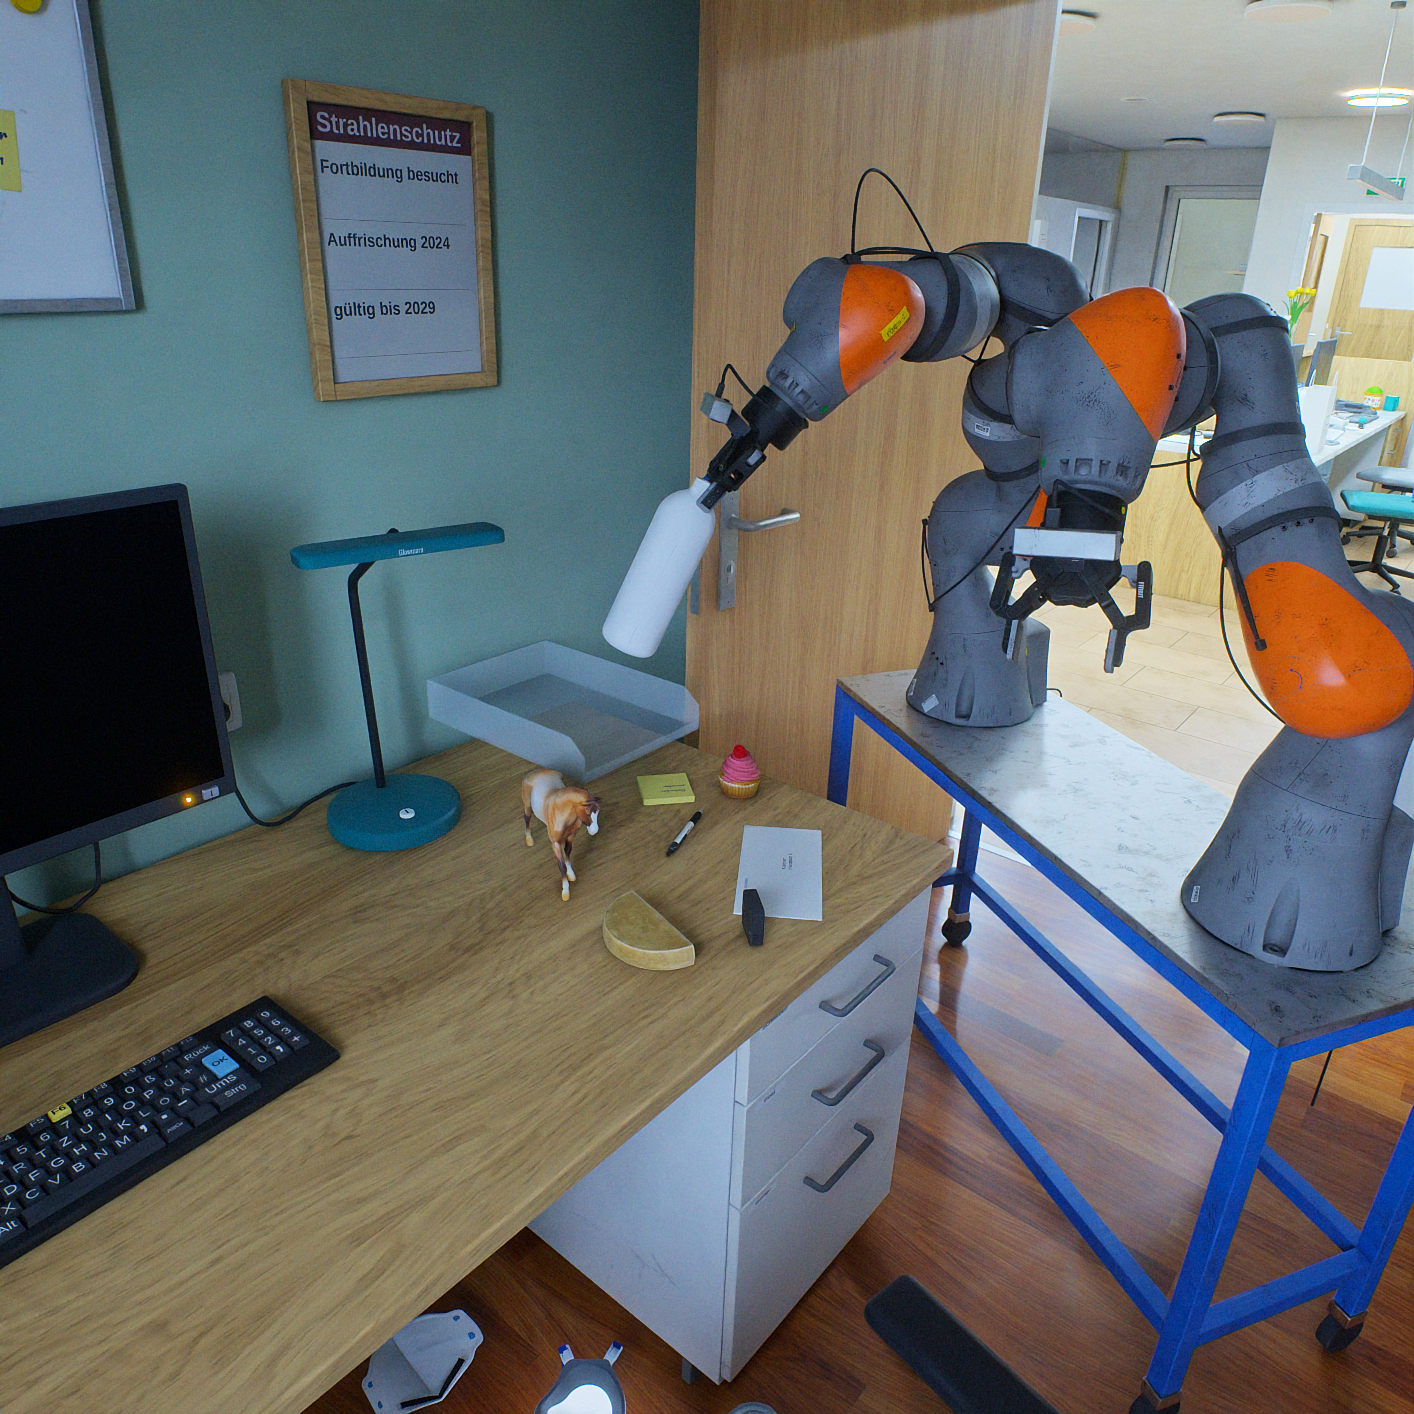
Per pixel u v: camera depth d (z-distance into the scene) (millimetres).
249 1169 901
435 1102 982
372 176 1343
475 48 1415
